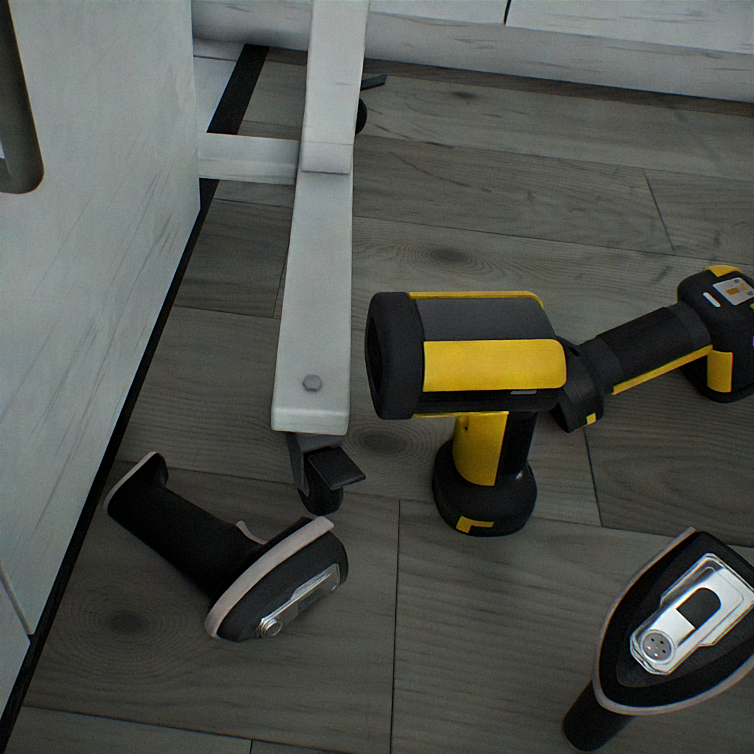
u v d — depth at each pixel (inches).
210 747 17.77
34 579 14.89
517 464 20.79
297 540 19.08
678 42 38.58
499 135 39.95
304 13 44.08
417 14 39.11
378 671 19.31
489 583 21.29
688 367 27.18
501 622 20.49
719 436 25.83
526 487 21.93
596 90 44.68
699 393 27.25
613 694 14.10
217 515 22.27
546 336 17.42
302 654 19.49
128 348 19.45
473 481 21.25
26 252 12.58
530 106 42.61
